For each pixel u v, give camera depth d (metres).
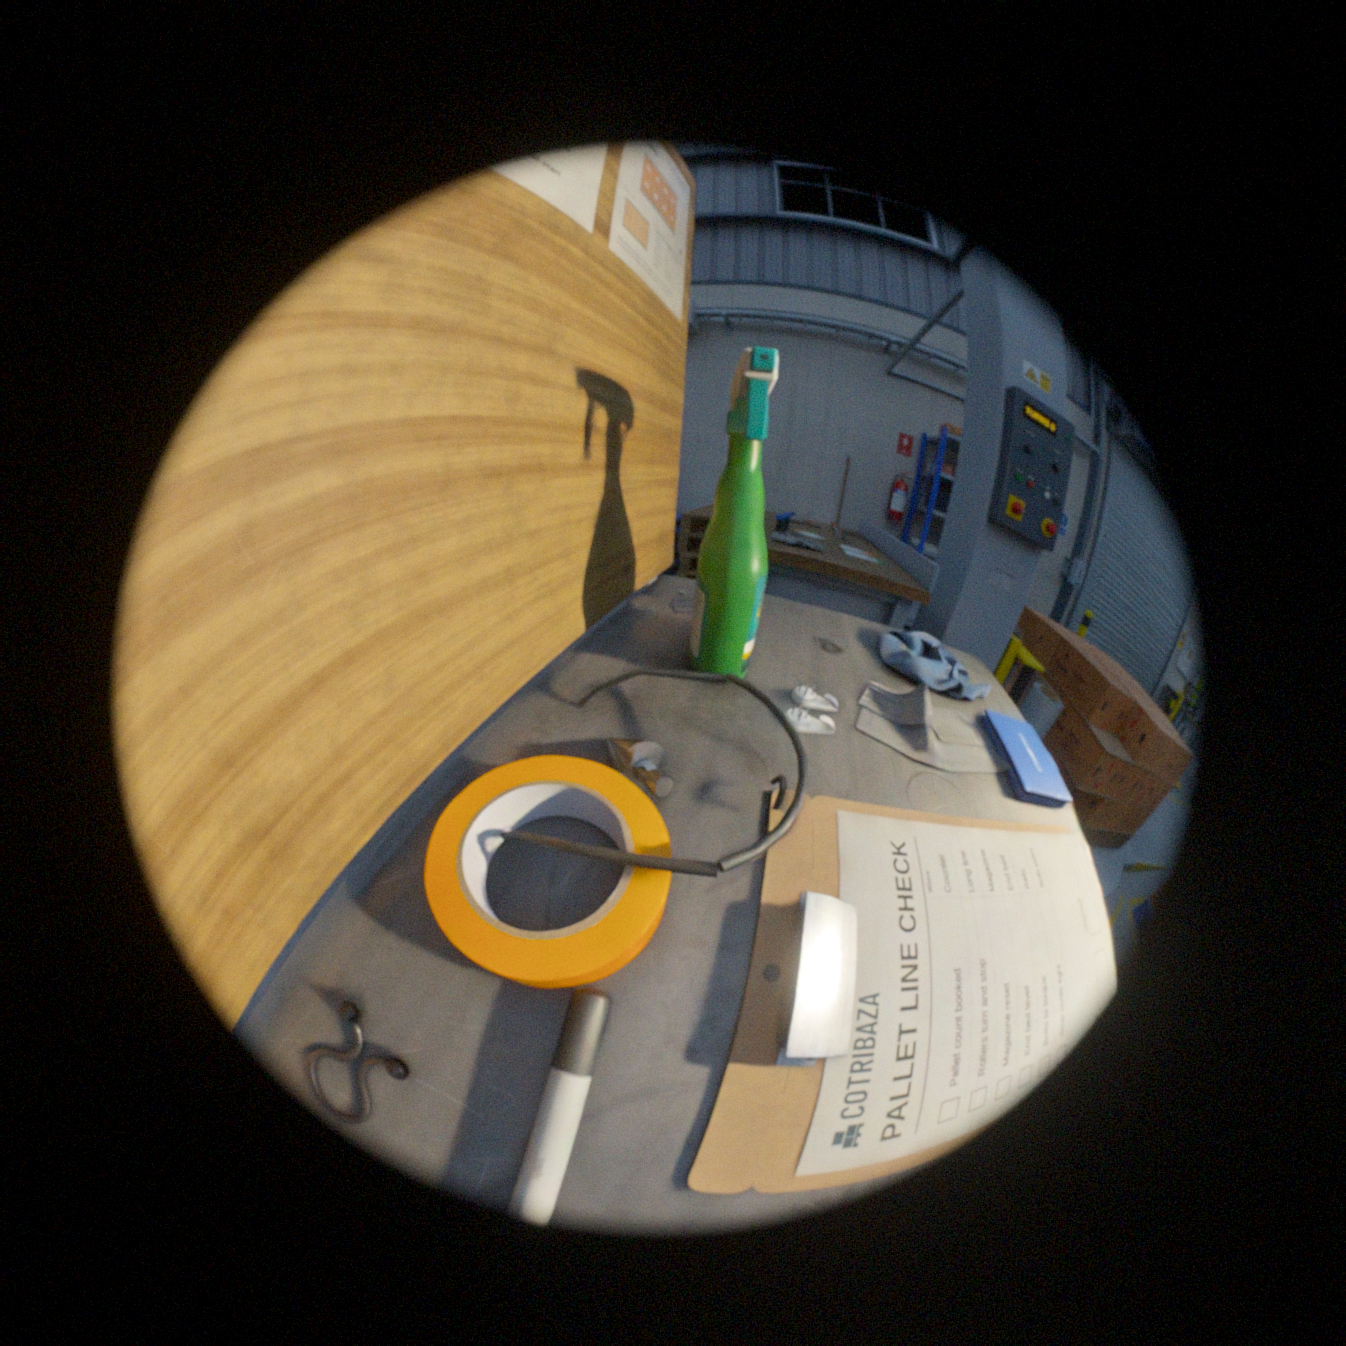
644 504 0.369
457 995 0.095
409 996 0.087
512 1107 0.057
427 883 0.113
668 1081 0.076
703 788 0.208
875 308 1.339
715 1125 0.056
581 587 0.295
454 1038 0.077
